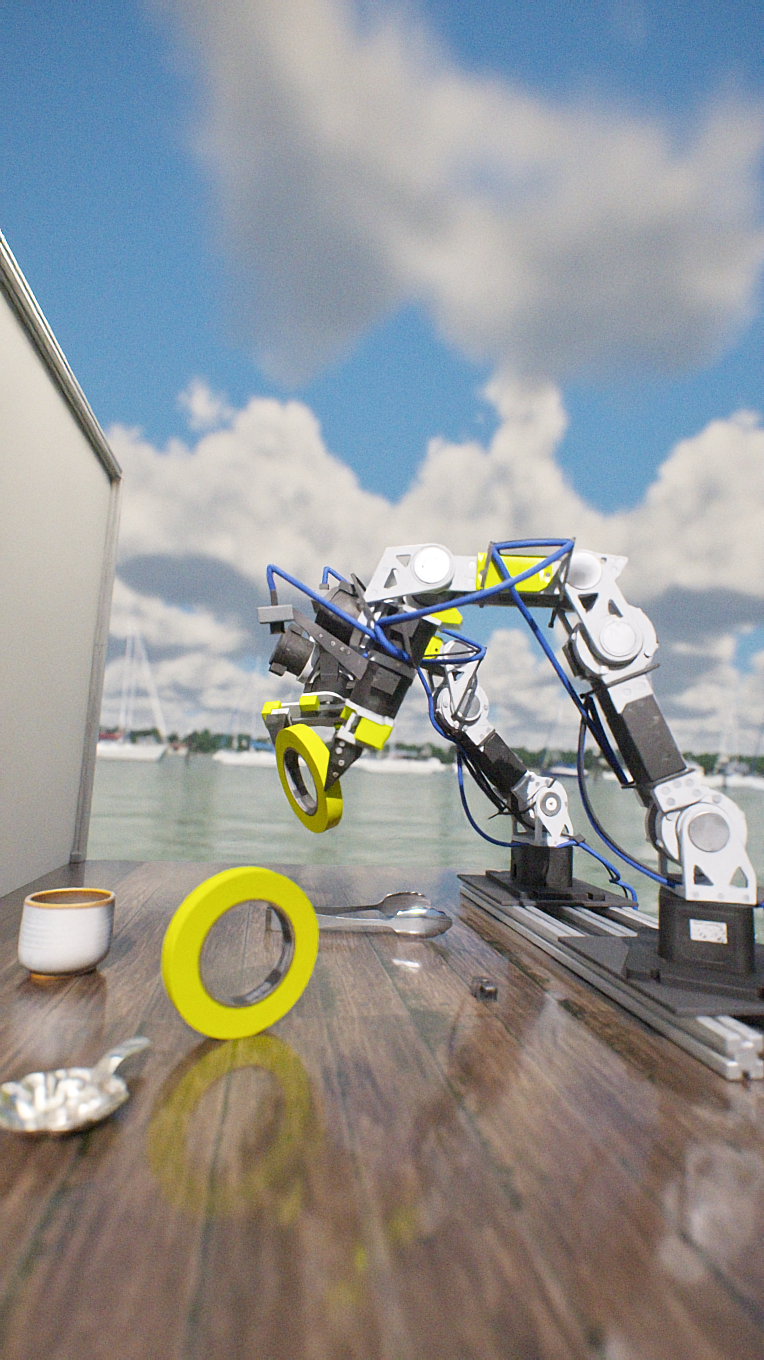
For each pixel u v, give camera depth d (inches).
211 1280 10.16
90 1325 9.27
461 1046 19.15
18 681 35.33
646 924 31.27
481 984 22.94
